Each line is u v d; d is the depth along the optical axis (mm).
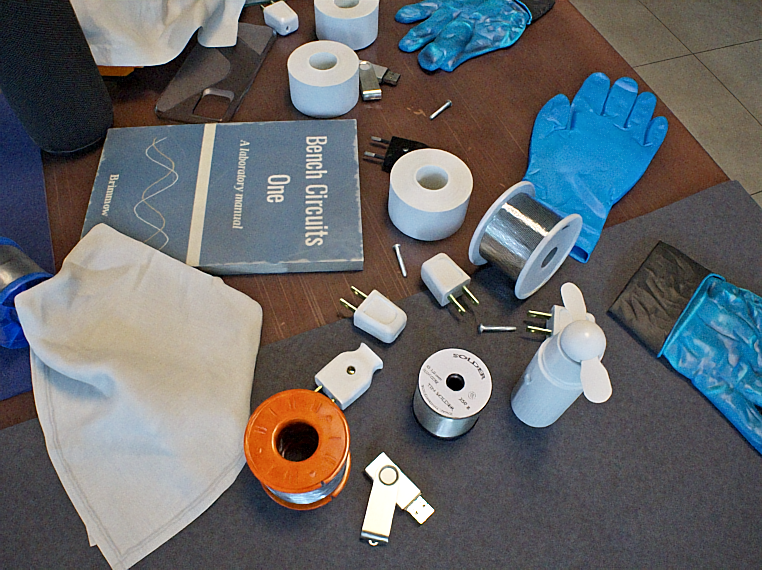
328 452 329
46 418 381
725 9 2174
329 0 568
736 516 368
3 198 478
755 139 1806
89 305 411
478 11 605
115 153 492
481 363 366
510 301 442
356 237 456
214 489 363
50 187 490
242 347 403
